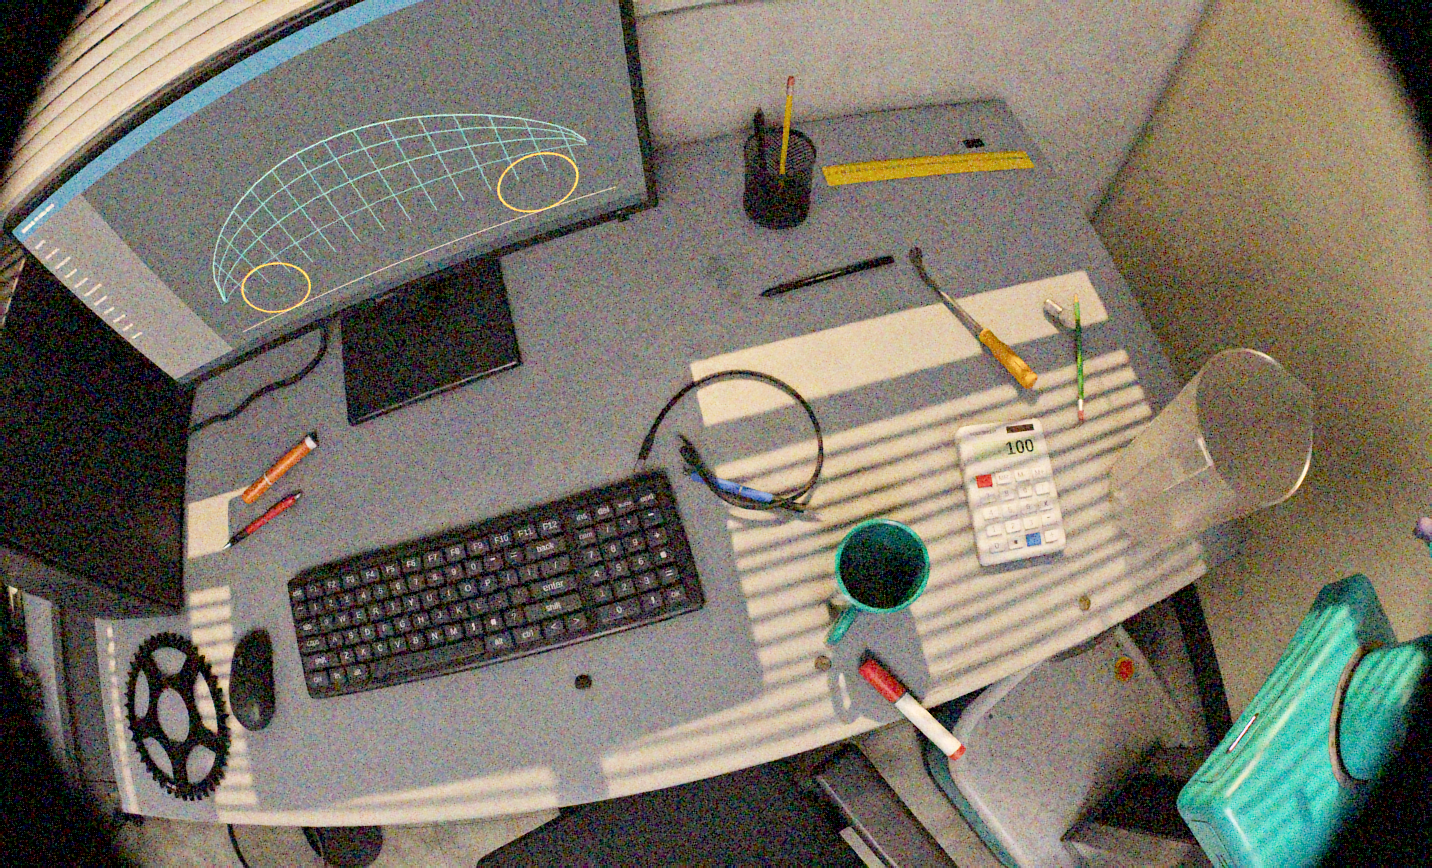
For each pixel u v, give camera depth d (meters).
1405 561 0.609
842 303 0.767
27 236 0.323
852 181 0.839
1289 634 0.909
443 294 0.769
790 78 0.682
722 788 0.799
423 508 0.675
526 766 0.569
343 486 0.684
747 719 0.590
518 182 0.581
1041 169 0.860
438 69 0.439
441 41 0.417
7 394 0.355
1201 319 1.072
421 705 0.590
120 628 0.597
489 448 0.702
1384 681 0.307
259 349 0.619
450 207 0.574
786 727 0.586
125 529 0.533
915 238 0.805
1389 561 0.647
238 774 0.539
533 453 0.699
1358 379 0.697
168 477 0.644
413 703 0.591
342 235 0.543
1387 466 0.650
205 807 0.514
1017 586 0.633
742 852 0.761
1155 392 0.717
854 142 0.873
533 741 0.580
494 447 0.702
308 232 0.520
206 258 0.479
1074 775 0.960
